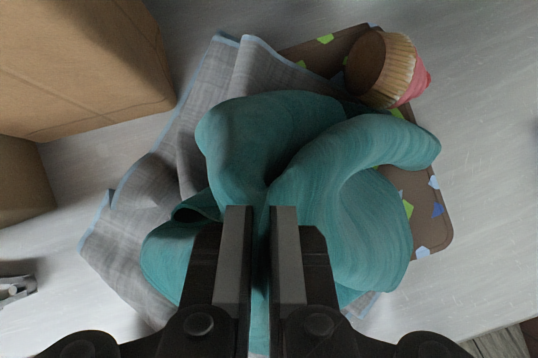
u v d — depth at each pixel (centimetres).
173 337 7.3
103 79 29.4
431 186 41.1
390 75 35.1
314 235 10.8
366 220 27.1
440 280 40.8
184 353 7.1
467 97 41.5
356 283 22.7
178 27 41.9
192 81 41.6
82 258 41.0
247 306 8.4
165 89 37.1
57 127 37.7
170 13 42.0
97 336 7.3
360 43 37.7
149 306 38.1
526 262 40.8
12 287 38.4
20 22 19.8
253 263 11.2
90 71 27.4
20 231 41.1
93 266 40.1
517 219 41.0
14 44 21.6
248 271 9.0
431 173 41.1
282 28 41.9
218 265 9.1
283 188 12.2
